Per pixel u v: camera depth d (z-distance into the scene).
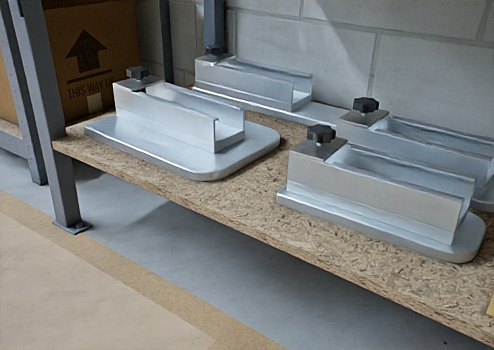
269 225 0.755
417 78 1.100
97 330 0.858
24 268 1.001
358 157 0.812
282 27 1.256
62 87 1.314
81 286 0.955
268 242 0.741
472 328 0.588
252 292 0.944
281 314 0.895
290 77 1.193
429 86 1.091
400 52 1.101
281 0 1.229
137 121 1.046
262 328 0.865
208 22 1.321
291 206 0.798
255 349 0.823
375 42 1.128
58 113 1.008
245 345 0.830
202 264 1.015
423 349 0.836
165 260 1.025
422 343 0.847
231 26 1.351
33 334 0.852
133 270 0.995
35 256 1.034
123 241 1.082
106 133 1.005
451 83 1.062
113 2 1.368
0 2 1.078
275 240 0.730
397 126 0.927
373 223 0.732
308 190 0.786
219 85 1.220
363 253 0.699
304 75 1.156
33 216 1.163
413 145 0.828
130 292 0.940
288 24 1.242
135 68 1.056
